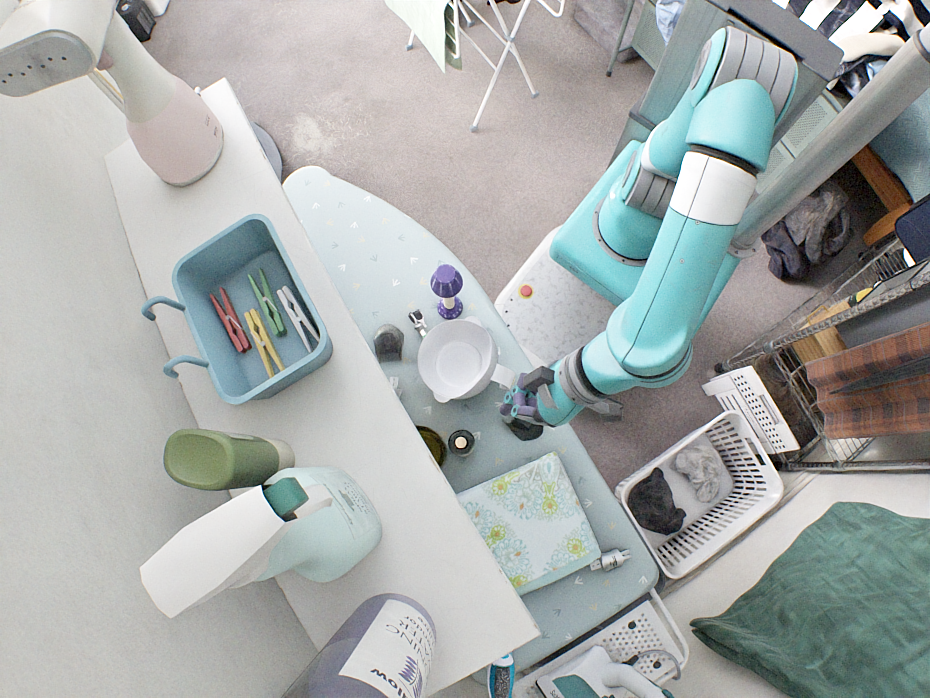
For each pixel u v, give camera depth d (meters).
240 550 0.182
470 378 0.813
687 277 0.409
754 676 0.767
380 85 1.945
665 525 1.492
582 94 1.919
